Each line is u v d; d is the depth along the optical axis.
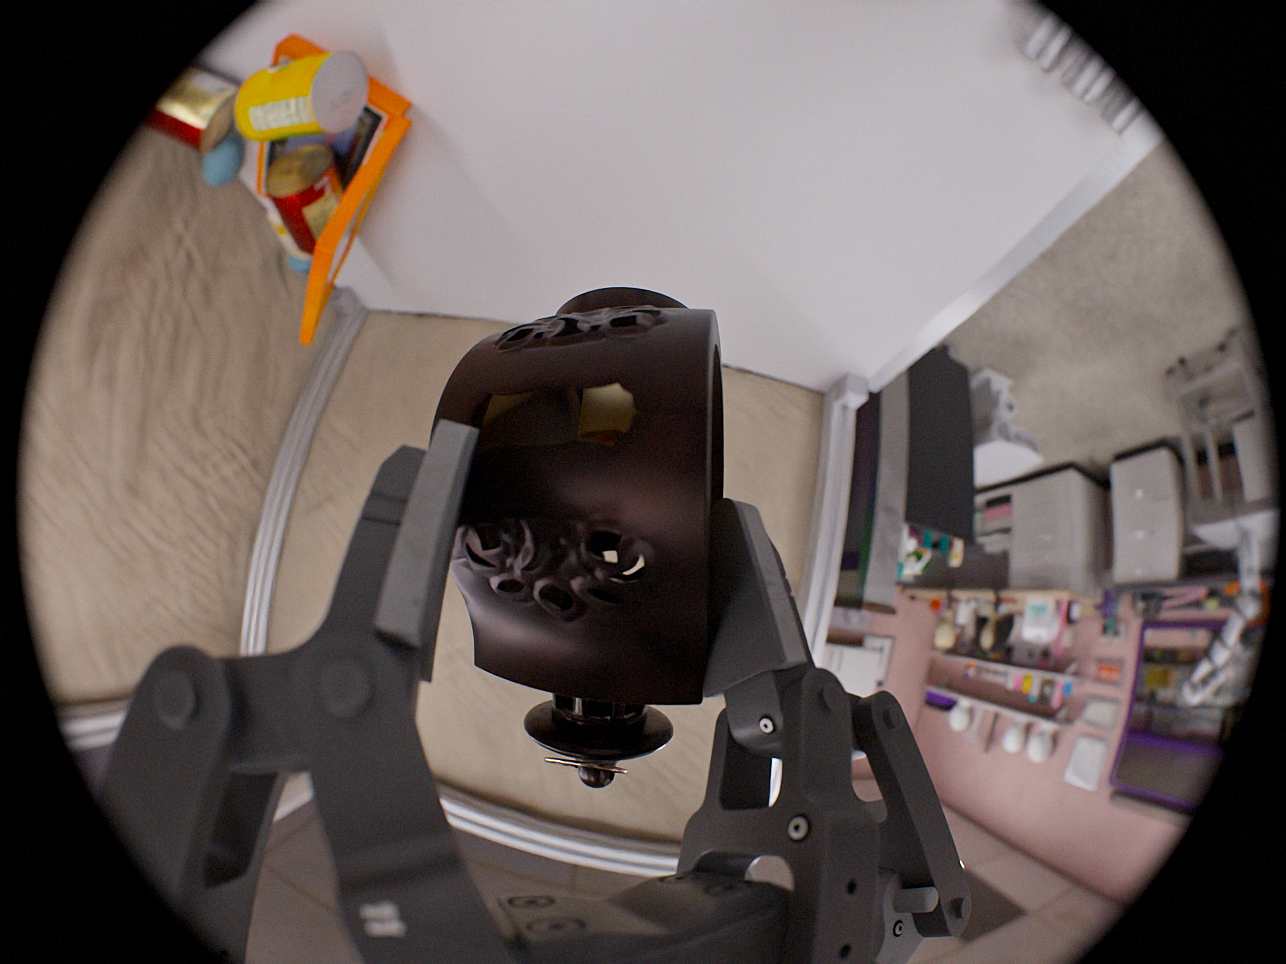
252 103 0.107
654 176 0.298
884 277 0.338
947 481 1.151
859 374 0.524
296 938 0.410
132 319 0.179
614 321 0.073
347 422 0.574
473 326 0.610
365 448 0.568
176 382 0.280
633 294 0.090
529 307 0.558
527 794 0.479
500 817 0.437
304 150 0.214
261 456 0.479
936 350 1.251
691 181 0.296
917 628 3.124
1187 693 0.467
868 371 0.510
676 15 0.141
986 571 2.678
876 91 0.158
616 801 0.483
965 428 1.208
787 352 0.530
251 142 0.197
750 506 0.082
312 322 0.317
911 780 0.052
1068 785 1.189
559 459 0.063
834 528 0.528
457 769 0.477
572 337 0.069
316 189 0.232
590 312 0.079
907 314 0.375
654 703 0.072
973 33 0.079
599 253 0.420
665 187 0.309
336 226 0.202
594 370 0.065
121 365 0.182
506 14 0.139
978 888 1.052
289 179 0.212
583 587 0.068
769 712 0.059
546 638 0.077
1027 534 1.913
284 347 0.470
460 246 0.430
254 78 0.094
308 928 0.478
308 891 0.628
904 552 1.119
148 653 0.250
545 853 0.419
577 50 0.176
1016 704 1.933
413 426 0.576
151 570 0.270
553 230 0.391
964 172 0.187
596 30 0.158
